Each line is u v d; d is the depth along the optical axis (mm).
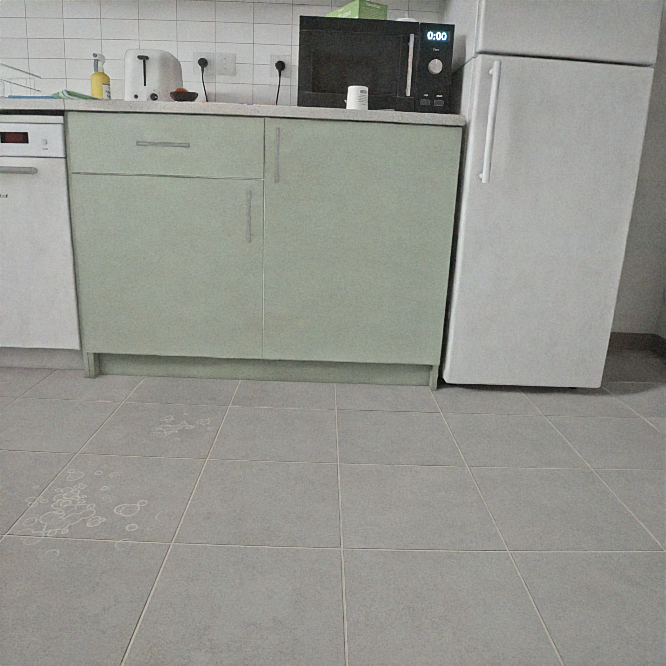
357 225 1701
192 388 1805
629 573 1005
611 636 856
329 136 1626
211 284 1744
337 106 1718
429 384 1909
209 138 1621
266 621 866
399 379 1910
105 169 1639
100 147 1621
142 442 1428
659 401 1865
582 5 1521
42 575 934
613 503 1237
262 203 1677
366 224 1701
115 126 1605
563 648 832
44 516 1098
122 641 810
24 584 910
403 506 1200
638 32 1543
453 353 1808
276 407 1690
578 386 1852
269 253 1720
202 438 1467
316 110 1591
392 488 1269
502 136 1620
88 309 1759
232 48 2082
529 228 1698
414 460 1403
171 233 1697
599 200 1677
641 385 2016
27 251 1715
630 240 2326
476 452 1458
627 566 1025
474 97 1594
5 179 1651
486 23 1532
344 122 1616
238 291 1752
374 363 1892
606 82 1581
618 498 1261
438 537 1097
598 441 1547
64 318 1778
